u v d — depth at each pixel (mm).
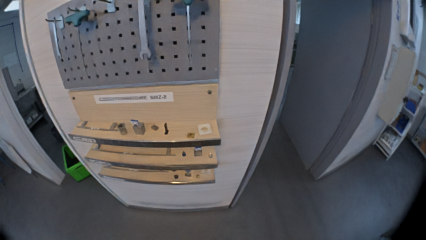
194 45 361
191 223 953
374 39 480
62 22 280
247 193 1211
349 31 724
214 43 360
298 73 1693
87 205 926
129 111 455
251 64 420
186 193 828
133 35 336
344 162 1107
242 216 982
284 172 1363
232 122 524
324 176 1133
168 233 846
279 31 372
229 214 1020
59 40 307
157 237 796
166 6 309
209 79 408
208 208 1037
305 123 1499
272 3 331
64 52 328
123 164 451
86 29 310
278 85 467
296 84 1754
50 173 931
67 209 777
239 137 568
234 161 654
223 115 505
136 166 456
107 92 417
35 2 232
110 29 320
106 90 413
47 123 2070
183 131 442
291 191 1113
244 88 458
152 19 321
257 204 1074
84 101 427
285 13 365
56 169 1055
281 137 1908
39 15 263
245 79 443
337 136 939
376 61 504
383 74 479
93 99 426
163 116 471
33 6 236
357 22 604
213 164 462
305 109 1524
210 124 470
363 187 703
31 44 304
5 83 507
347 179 940
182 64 383
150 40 346
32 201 587
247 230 838
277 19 354
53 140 1683
